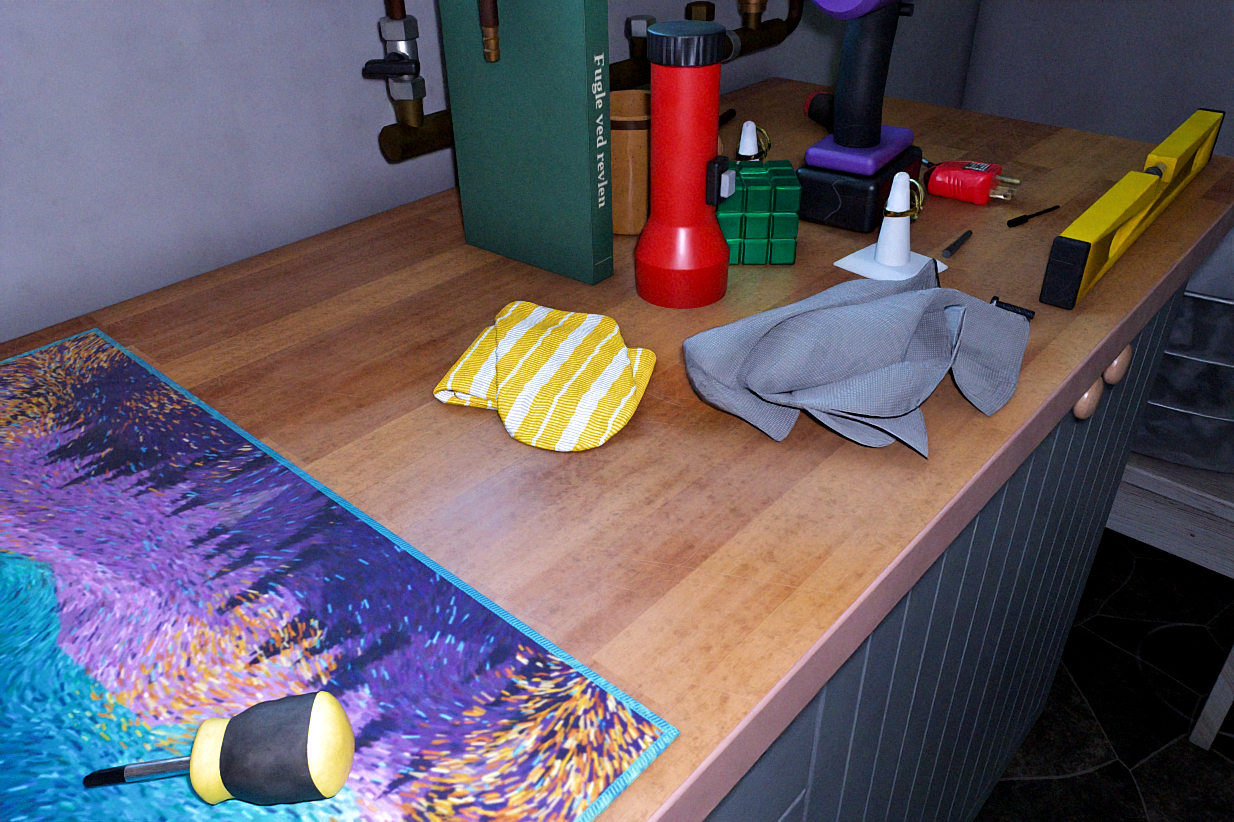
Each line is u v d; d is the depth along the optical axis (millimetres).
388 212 829
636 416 546
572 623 409
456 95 697
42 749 356
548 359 575
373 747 354
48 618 414
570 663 387
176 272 713
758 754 386
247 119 712
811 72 1278
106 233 665
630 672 385
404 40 679
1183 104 1459
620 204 756
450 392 564
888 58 727
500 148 692
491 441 527
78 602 422
